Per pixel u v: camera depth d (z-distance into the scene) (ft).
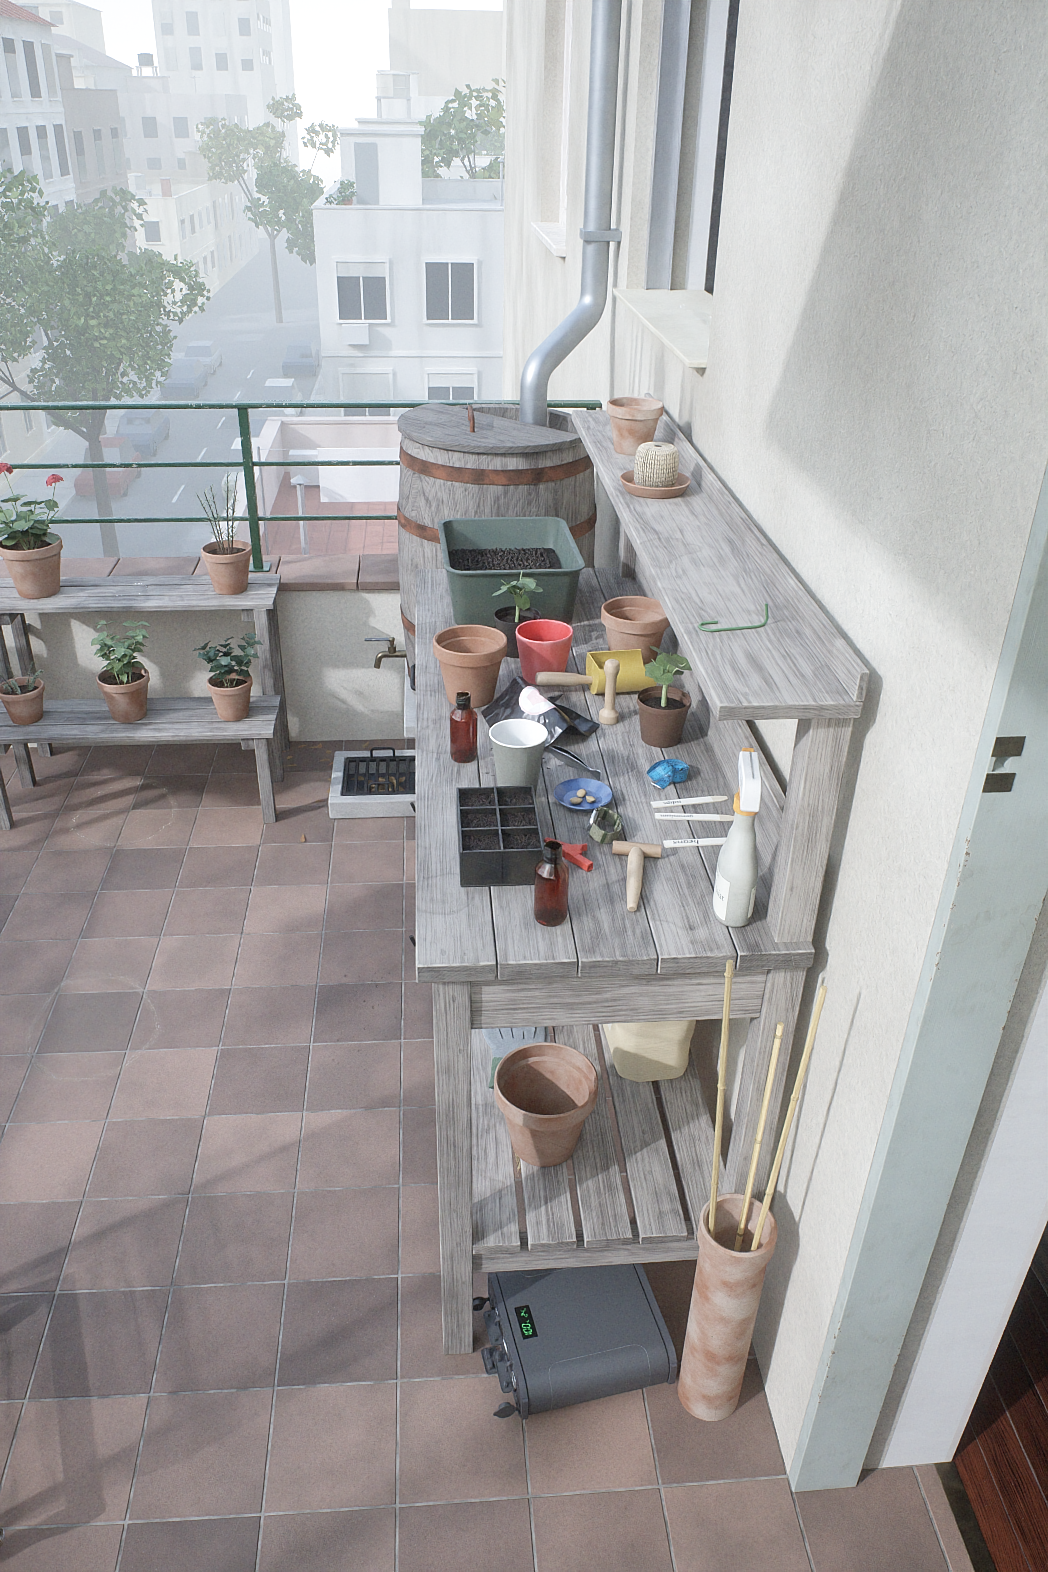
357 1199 7.171
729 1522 5.545
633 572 8.679
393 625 11.657
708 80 8.780
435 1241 6.917
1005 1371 6.242
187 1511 5.535
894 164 4.071
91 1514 5.508
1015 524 3.314
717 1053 7.061
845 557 4.687
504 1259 5.950
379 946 9.316
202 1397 6.039
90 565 11.570
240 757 11.906
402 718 12.203
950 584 3.745
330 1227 6.987
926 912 3.995
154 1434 5.860
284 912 9.675
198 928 9.466
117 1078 8.005
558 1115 5.940
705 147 9.019
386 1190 7.236
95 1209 7.055
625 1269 6.437
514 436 9.173
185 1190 7.197
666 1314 6.522
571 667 7.304
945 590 3.783
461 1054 5.142
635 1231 5.998
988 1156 4.599
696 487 6.651
